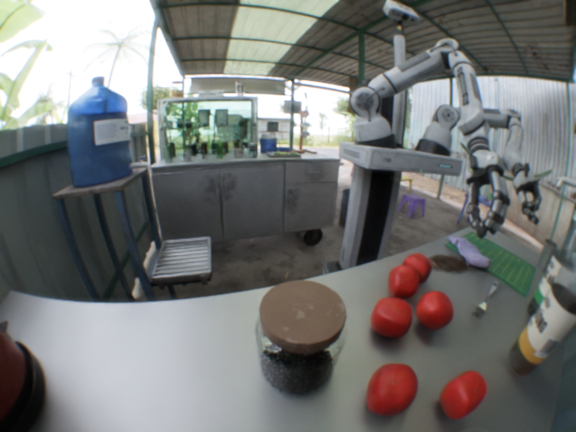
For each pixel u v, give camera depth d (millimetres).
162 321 267
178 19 1739
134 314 266
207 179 1437
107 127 517
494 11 655
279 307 182
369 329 274
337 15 1894
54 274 446
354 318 297
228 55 3155
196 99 1509
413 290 298
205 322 280
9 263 202
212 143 1772
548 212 1553
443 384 158
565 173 1023
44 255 410
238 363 221
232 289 1425
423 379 177
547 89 1087
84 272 562
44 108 1478
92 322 220
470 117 384
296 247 2015
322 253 1920
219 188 1489
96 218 865
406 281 305
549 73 789
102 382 134
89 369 141
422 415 127
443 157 714
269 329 158
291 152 1812
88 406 86
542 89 1228
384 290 355
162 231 1439
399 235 2257
